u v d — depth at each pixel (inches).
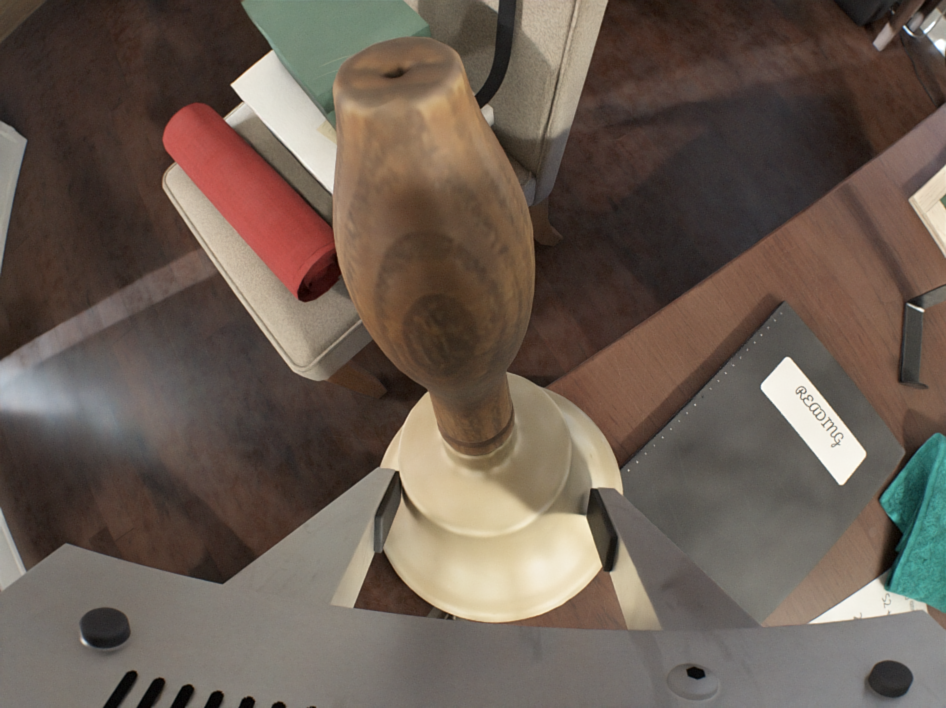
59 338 52.92
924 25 52.00
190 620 2.28
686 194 50.84
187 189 33.59
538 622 17.96
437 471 5.43
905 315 18.53
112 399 51.41
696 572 4.55
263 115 27.38
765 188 50.49
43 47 60.63
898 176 19.46
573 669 2.28
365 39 21.94
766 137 51.29
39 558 49.41
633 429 18.73
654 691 2.13
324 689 2.01
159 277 52.98
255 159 30.02
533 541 5.91
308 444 49.53
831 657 2.25
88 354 52.35
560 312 49.90
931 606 16.79
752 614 17.07
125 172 55.34
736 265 19.33
